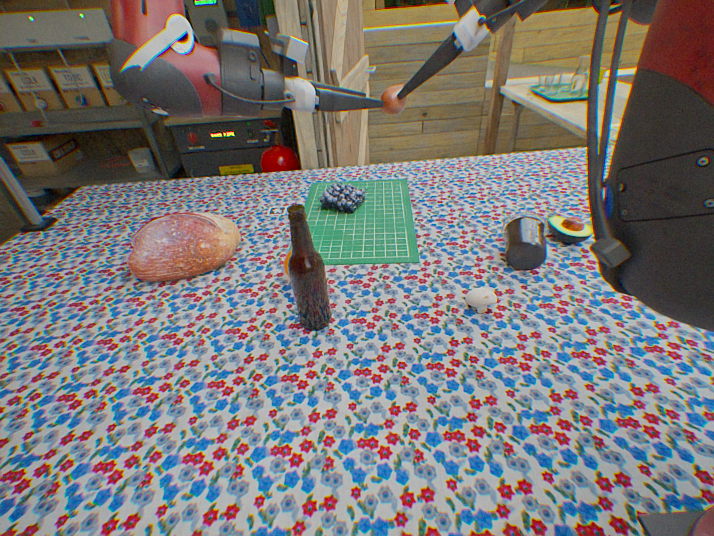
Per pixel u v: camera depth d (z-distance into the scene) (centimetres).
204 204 110.0
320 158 129.0
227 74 49.0
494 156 127.1
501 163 121.7
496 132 259.3
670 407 50.2
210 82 47.9
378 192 109.1
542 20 443.6
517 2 48.2
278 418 52.1
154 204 111.9
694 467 44.1
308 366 59.2
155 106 48.3
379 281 75.6
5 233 280.1
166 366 61.0
